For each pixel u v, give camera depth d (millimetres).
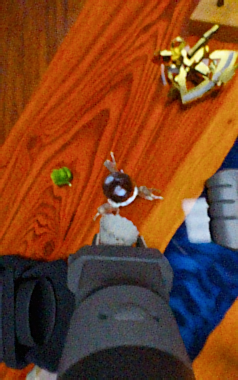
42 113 475
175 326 128
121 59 424
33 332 323
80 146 417
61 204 404
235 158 308
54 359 279
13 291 300
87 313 125
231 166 308
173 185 332
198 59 331
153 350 99
